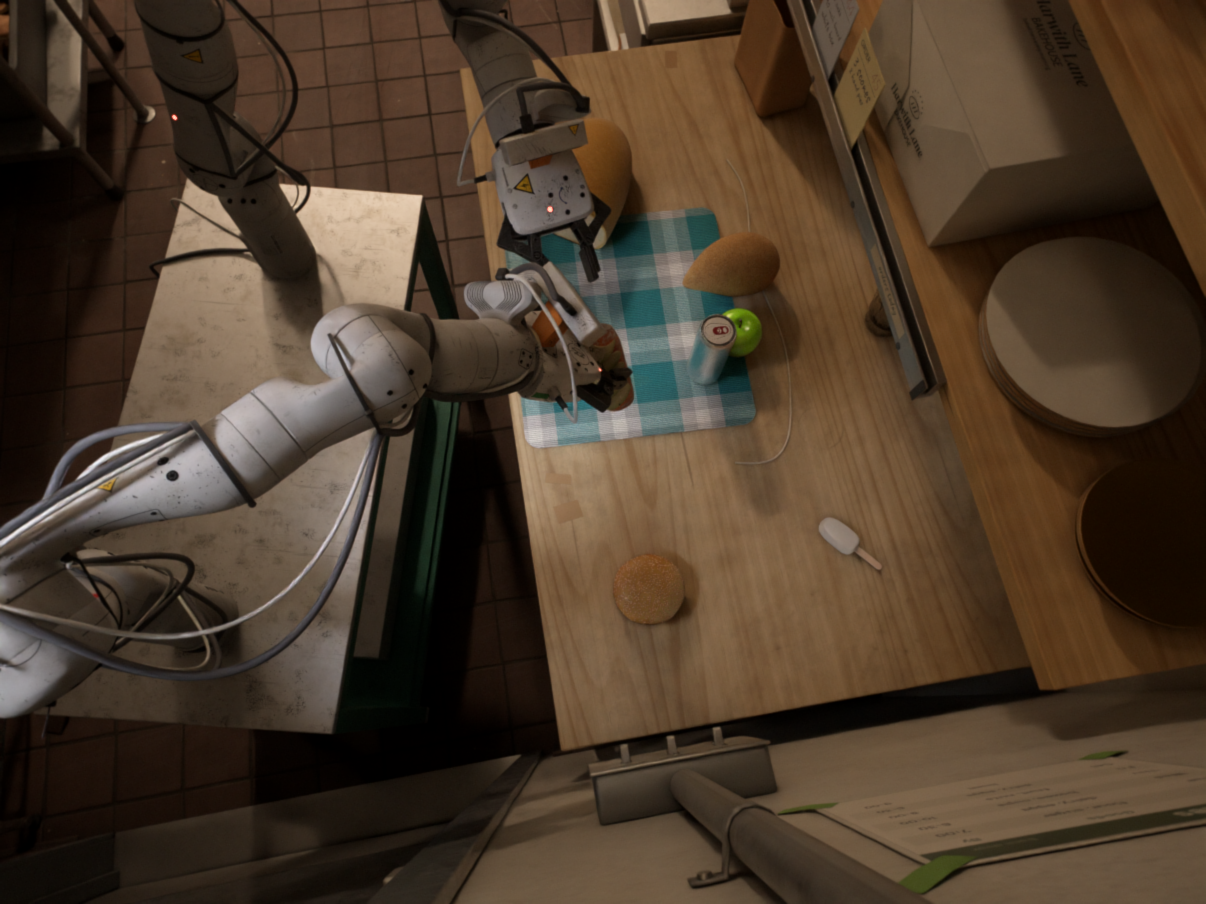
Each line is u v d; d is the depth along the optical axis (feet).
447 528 6.932
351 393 2.012
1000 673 4.384
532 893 1.584
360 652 5.565
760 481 4.050
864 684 3.742
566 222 2.974
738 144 4.716
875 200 2.827
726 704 3.699
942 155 2.577
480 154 4.653
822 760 2.851
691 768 2.306
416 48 8.613
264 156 3.847
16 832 6.112
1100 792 1.558
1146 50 1.705
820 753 3.077
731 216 4.555
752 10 4.470
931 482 4.069
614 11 6.770
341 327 2.095
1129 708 2.835
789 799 2.143
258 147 3.289
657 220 4.520
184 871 6.033
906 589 3.890
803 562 3.921
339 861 5.151
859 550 3.925
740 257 4.070
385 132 8.257
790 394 4.197
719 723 6.005
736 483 4.044
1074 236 2.787
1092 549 2.326
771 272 4.160
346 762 6.312
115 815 6.165
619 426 4.114
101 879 5.796
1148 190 2.706
